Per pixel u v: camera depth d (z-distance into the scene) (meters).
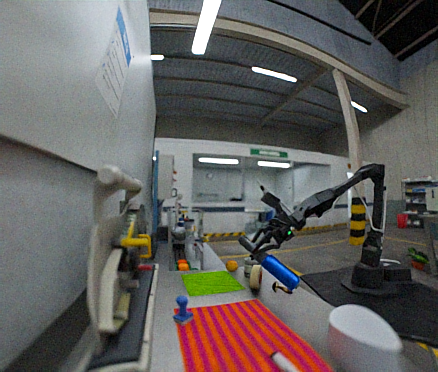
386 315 0.353
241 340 0.305
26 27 0.178
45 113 0.207
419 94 5.075
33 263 0.204
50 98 0.211
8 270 0.173
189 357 0.249
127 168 0.934
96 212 0.283
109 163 0.592
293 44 3.942
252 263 0.655
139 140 1.235
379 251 0.484
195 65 5.581
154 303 0.439
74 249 0.351
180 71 5.901
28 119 0.177
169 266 1.049
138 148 1.220
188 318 0.375
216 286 0.590
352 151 4.120
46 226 0.245
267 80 6.343
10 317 0.181
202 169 9.484
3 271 0.169
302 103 7.816
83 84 0.312
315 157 6.145
